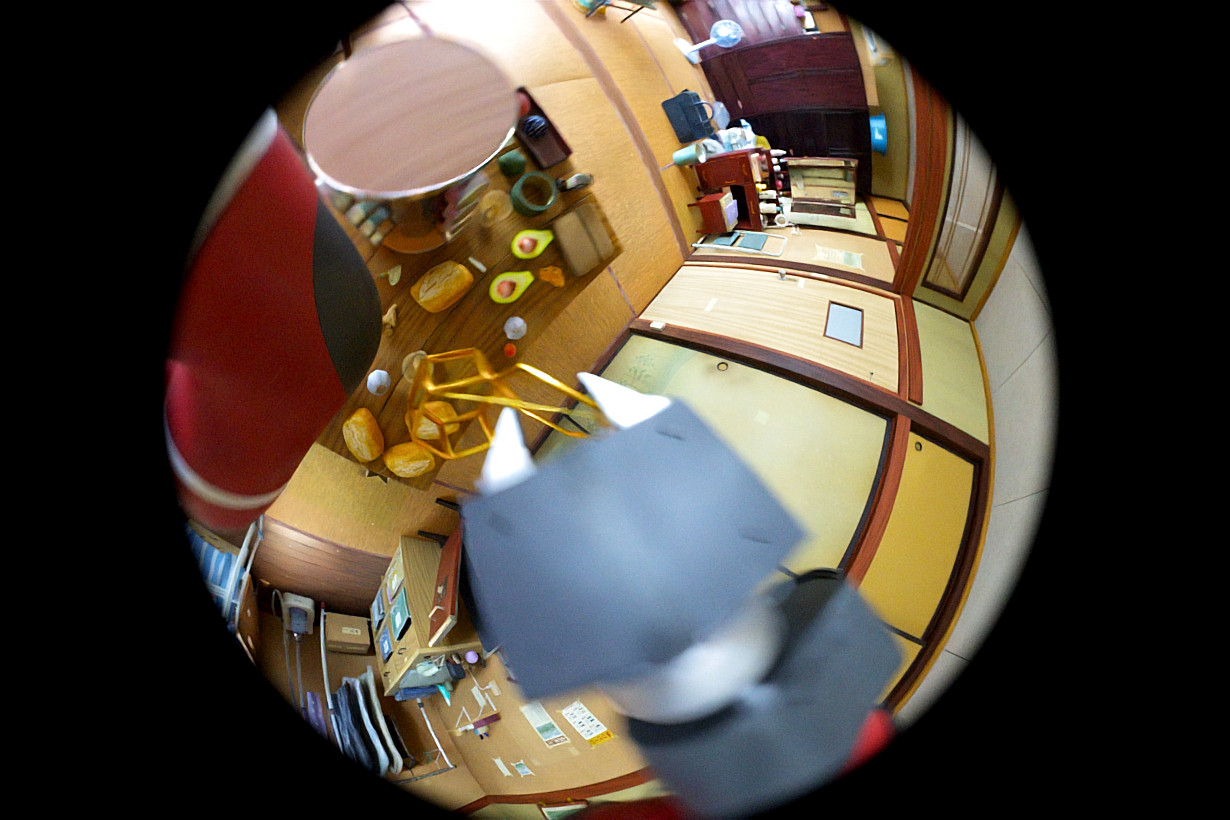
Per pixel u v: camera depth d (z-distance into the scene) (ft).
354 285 0.229
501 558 0.209
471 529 0.234
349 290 0.218
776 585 0.240
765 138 4.307
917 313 1.811
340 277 0.186
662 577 0.169
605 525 0.219
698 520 0.219
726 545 0.193
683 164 4.255
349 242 0.195
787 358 3.088
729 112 4.081
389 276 0.861
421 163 0.295
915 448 1.408
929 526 0.839
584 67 1.690
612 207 3.895
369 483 2.499
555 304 1.736
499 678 1.981
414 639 1.476
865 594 1.029
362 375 0.342
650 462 0.278
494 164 0.943
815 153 3.524
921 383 1.500
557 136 1.033
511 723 1.235
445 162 0.336
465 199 0.504
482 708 1.481
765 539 0.186
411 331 1.086
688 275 5.673
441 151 0.309
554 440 4.757
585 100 2.243
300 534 1.323
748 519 0.207
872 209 3.244
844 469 2.012
